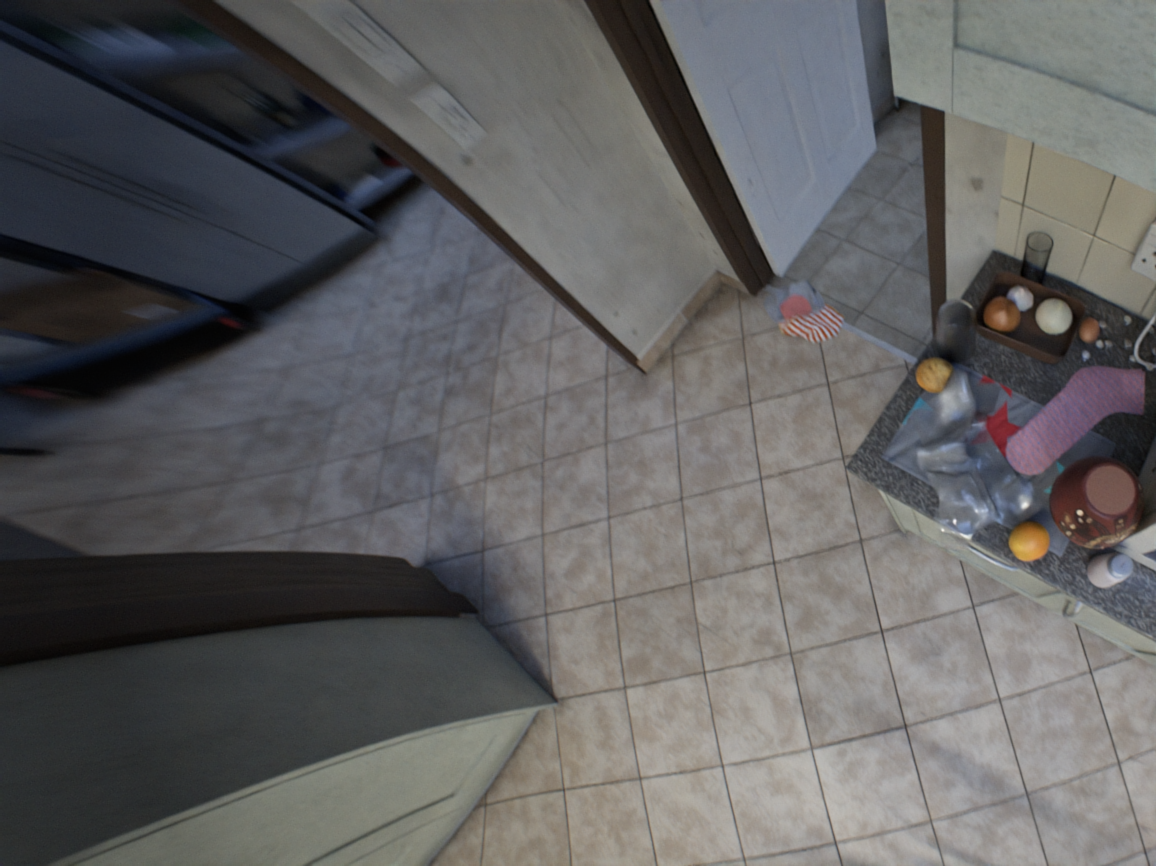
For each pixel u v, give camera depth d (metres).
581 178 1.312
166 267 1.906
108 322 1.865
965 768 1.484
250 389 1.959
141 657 0.937
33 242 1.775
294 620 1.103
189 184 1.864
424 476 1.806
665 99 1.238
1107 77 0.353
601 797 1.407
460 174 1.007
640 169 1.487
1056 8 0.322
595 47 1.088
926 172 0.976
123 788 0.780
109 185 1.793
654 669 1.573
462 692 1.220
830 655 1.608
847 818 1.422
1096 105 0.372
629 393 1.947
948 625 1.646
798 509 1.783
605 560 1.704
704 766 1.465
